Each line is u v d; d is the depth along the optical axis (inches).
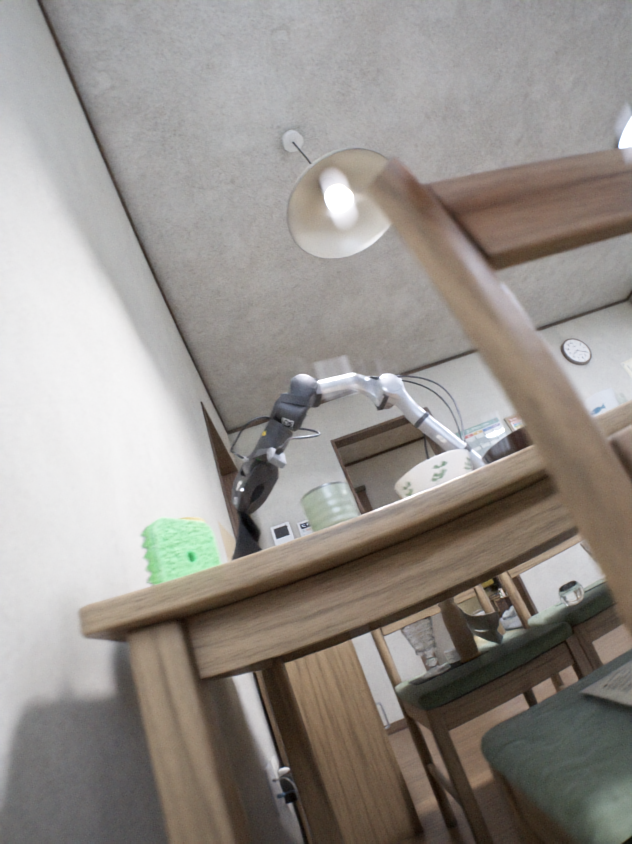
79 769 13.05
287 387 124.75
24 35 32.09
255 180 70.42
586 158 9.44
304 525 114.62
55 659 14.77
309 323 105.63
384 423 130.45
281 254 85.66
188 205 70.00
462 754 54.98
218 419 119.34
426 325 122.76
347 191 53.34
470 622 40.19
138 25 45.43
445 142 74.97
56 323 26.53
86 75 48.01
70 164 39.03
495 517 17.14
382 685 91.72
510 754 12.56
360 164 52.65
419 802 44.33
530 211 8.29
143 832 14.72
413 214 8.12
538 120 75.64
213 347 101.01
